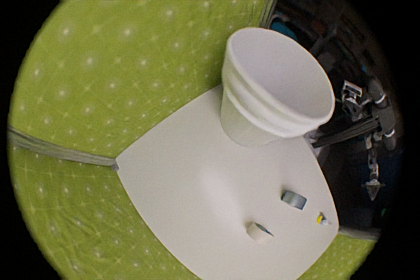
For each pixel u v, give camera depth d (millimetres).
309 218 414
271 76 406
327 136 568
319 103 236
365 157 689
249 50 311
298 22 891
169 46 250
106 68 182
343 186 1045
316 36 823
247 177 482
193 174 487
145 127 493
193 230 429
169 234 422
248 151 508
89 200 237
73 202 169
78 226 136
